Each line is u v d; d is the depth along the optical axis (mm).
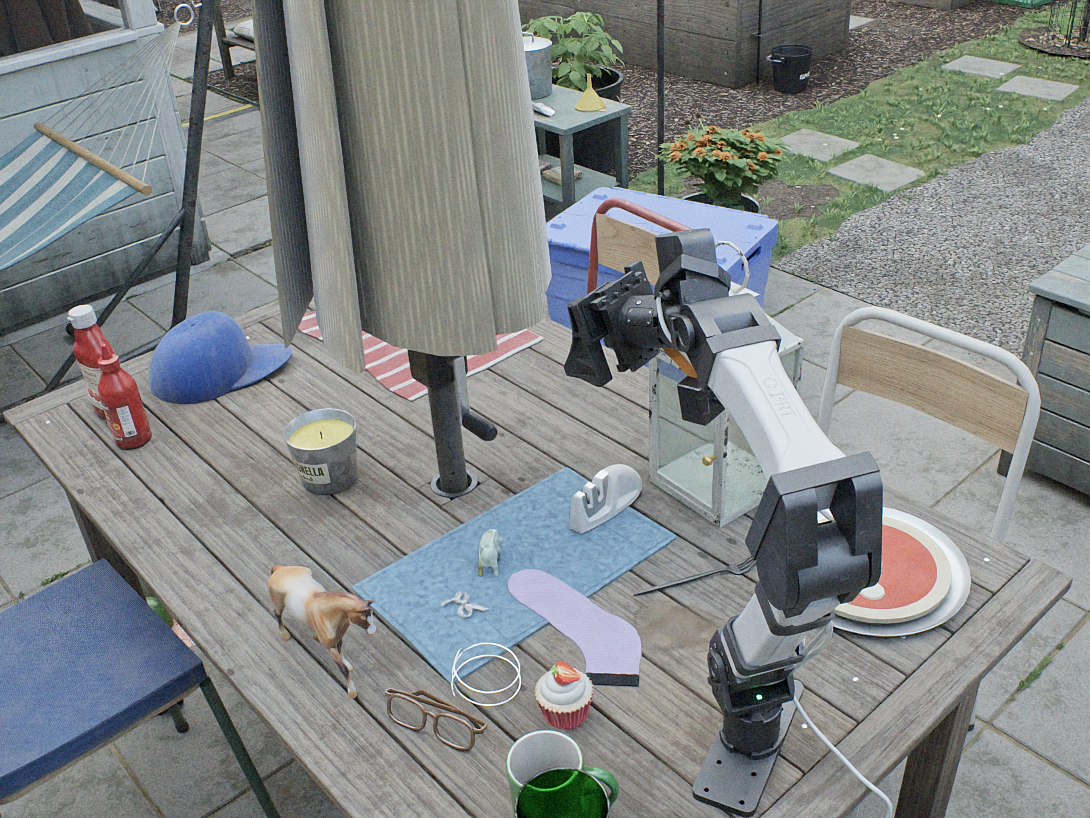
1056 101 5134
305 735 1258
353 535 1560
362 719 1274
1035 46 5842
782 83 5401
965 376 1757
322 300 1328
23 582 2644
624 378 1870
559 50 4436
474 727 1254
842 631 1344
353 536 1559
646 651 1338
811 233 4027
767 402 949
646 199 3255
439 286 1284
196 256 4120
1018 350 3261
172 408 1879
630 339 1162
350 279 1267
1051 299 2458
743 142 3392
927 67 5682
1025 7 6634
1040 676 2199
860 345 1875
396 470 1687
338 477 1629
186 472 1716
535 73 4053
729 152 3376
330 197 1228
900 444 2900
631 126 5147
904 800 1694
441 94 1169
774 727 1165
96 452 1779
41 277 3747
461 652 1350
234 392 1911
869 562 918
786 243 3947
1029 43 5896
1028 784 1986
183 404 1888
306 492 1653
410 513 1595
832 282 3698
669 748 1212
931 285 3640
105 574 1887
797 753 1194
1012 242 3879
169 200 3956
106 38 3560
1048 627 2312
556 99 4099
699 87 5593
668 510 1564
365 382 1912
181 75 6430
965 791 1984
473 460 1696
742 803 1140
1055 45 5814
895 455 2861
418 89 1162
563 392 1845
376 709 1286
